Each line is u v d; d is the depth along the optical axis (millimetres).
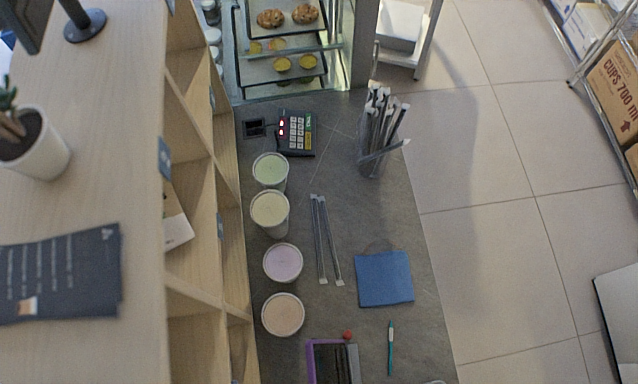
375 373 926
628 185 2086
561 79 2336
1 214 444
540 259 1945
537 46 2428
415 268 1010
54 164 438
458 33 2452
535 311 1859
